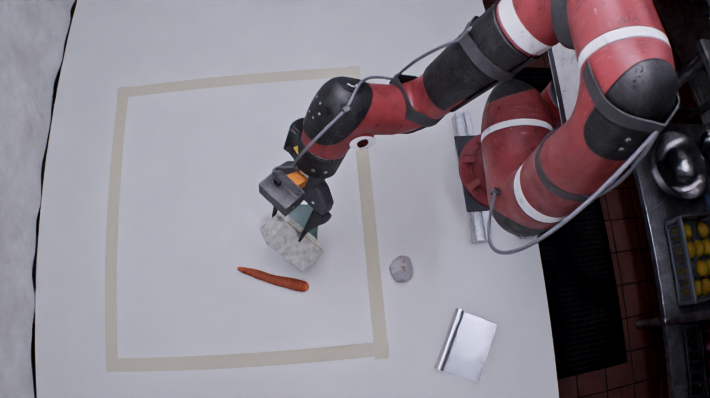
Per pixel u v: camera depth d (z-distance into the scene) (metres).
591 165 0.488
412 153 1.209
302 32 1.295
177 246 1.102
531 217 0.683
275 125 1.207
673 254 1.780
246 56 1.262
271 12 1.310
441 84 0.672
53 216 1.099
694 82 2.149
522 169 0.657
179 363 1.024
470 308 1.104
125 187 1.134
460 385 1.051
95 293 1.054
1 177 0.929
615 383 1.870
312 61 1.269
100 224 1.103
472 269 1.132
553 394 1.053
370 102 0.704
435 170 1.199
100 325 1.033
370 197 1.167
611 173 0.501
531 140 0.762
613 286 1.989
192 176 1.154
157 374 1.012
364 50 1.290
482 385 1.053
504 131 0.782
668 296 1.753
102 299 1.051
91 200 1.118
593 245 2.040
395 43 1.304
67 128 1.170
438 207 1.172
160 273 1.080
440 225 1.159
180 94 1.217
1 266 0.920
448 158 1.211
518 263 1.143
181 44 1.263
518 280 1.131
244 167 1.169
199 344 1.040
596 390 1.858
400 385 1.044
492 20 0.557
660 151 1.921
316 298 1.089
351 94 0.687
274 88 1.238
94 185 1.130
